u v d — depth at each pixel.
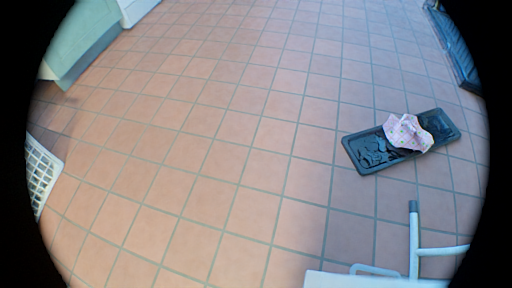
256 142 0.767
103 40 1.144
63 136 0.833
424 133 0.725
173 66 1.018
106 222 0.636
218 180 0.697
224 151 0.754
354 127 0.781
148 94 0.926
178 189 0.687
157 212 0.650
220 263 0.569
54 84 1.044
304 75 0.937
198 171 0.718
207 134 0.795
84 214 0.651
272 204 0.648
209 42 1.108
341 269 0.545
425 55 1.002
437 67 0.952
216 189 0.682
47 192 0.679
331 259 0.560
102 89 0.971
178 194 0.679
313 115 0.818
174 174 0.716
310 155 0.729
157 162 0.743
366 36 1.089
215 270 0.560
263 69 0.970
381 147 0.715
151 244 0.600
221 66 0.996
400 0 1.354
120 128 0.834
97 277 0.548
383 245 0.568
